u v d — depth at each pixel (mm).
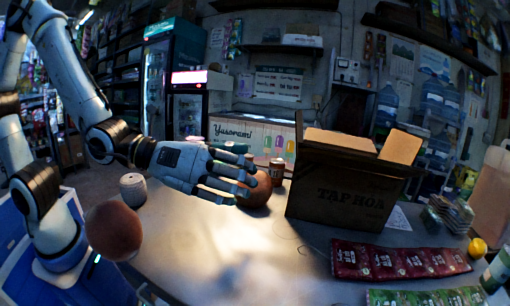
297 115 378
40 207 169
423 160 1088
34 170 175
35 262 142
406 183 1432
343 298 204
